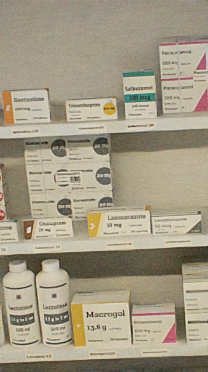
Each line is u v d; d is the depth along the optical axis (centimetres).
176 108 185.5
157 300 216.4
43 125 181.9
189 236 187.7
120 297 197.5
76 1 196.4
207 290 192.4
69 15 197.3
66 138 196.9
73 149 197.5
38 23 198.1
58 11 197.2
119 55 199.5
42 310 196.6
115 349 196.0
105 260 213.9
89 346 197.9
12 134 182.6
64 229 191.2
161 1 195.8
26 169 208.0
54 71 201.1
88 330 196.8
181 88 184.3
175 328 196.1
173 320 195.5
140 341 197.3
